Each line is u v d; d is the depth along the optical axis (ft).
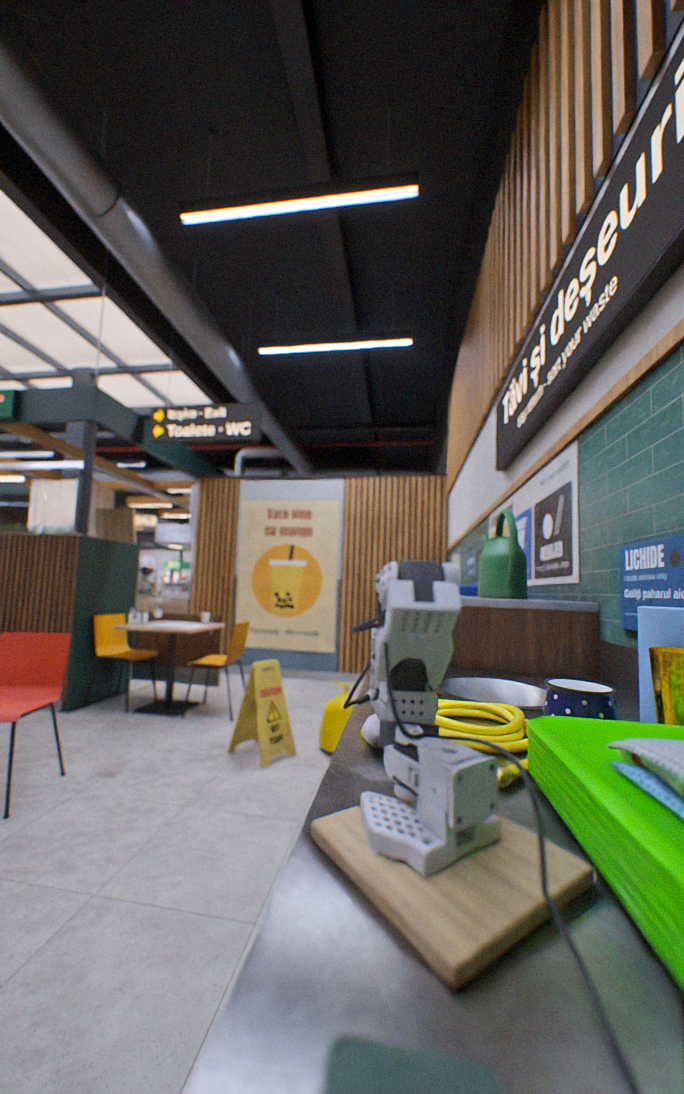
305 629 16.356
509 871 0.926
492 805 0.995
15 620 11.563
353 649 15.941
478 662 3.728
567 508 4.321
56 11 7.604
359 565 16.240
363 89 8.616
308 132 8.544
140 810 6.408
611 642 3.365
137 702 12.214
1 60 6.188
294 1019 0.632
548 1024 0.638
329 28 7.700
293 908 0.852
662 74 2.909
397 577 1.009
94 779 7.359
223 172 10.449
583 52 4.045
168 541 17.769
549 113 5.160
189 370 18.184
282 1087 0.545
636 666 2.975
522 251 6.155
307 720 11.114
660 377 2.814
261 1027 0.619
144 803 6.617
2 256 13.927
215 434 13.334
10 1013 3.346
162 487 20.795
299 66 7.471
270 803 6.758
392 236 12.146
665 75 2.602
